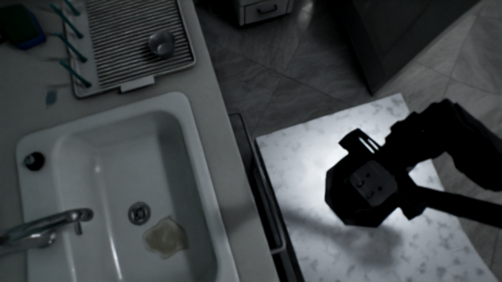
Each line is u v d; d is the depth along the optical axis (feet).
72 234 2.030
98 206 2.408
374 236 2.552
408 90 5.366
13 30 2.272
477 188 4.935
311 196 2.636
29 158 2.004
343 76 5.430
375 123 2.798
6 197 2.068
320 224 2.578
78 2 2.419
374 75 5.036
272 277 1.944
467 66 5.485
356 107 2.836
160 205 2.460
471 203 1.783
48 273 1.918
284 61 5.504
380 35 4.587
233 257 1.974
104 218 2.403
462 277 2.471
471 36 5.634
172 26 2.380
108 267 2.267
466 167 1.075
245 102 5.313
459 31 5.664
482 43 5.593
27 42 2.293
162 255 2.366
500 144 1.097
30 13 2.358
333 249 2.528
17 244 1.655
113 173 2.521
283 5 5.206
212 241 1.975
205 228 2.304
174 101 2.207
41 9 2.442
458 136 1.041
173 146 2.564
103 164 2.526
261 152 2.732
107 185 2.494
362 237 2.551
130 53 2.323
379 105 2.841
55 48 2.354
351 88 5.373
